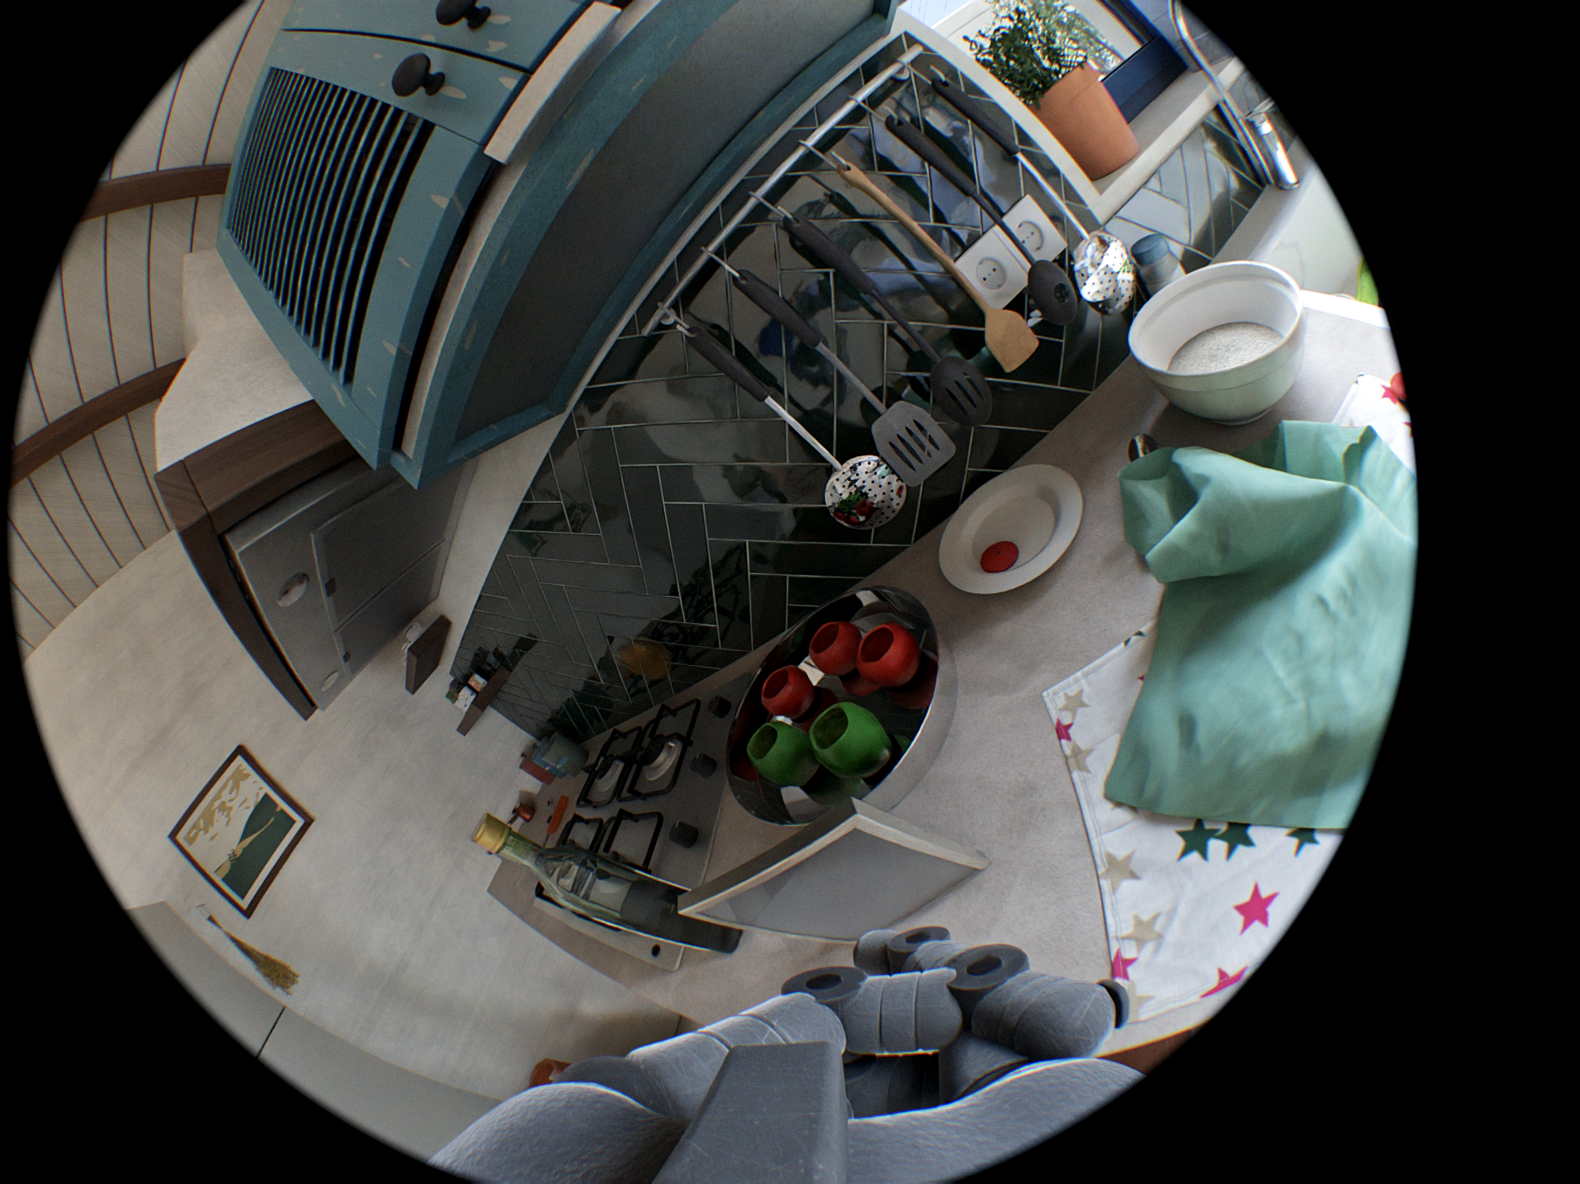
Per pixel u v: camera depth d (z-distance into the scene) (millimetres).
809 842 148
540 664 960
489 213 188
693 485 587
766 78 227
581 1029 544
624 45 115
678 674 828
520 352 361
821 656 468
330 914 403
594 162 209
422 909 611
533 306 315
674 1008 213
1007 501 420
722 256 415
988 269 339
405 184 397
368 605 552
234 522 208
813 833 151
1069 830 144
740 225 392
